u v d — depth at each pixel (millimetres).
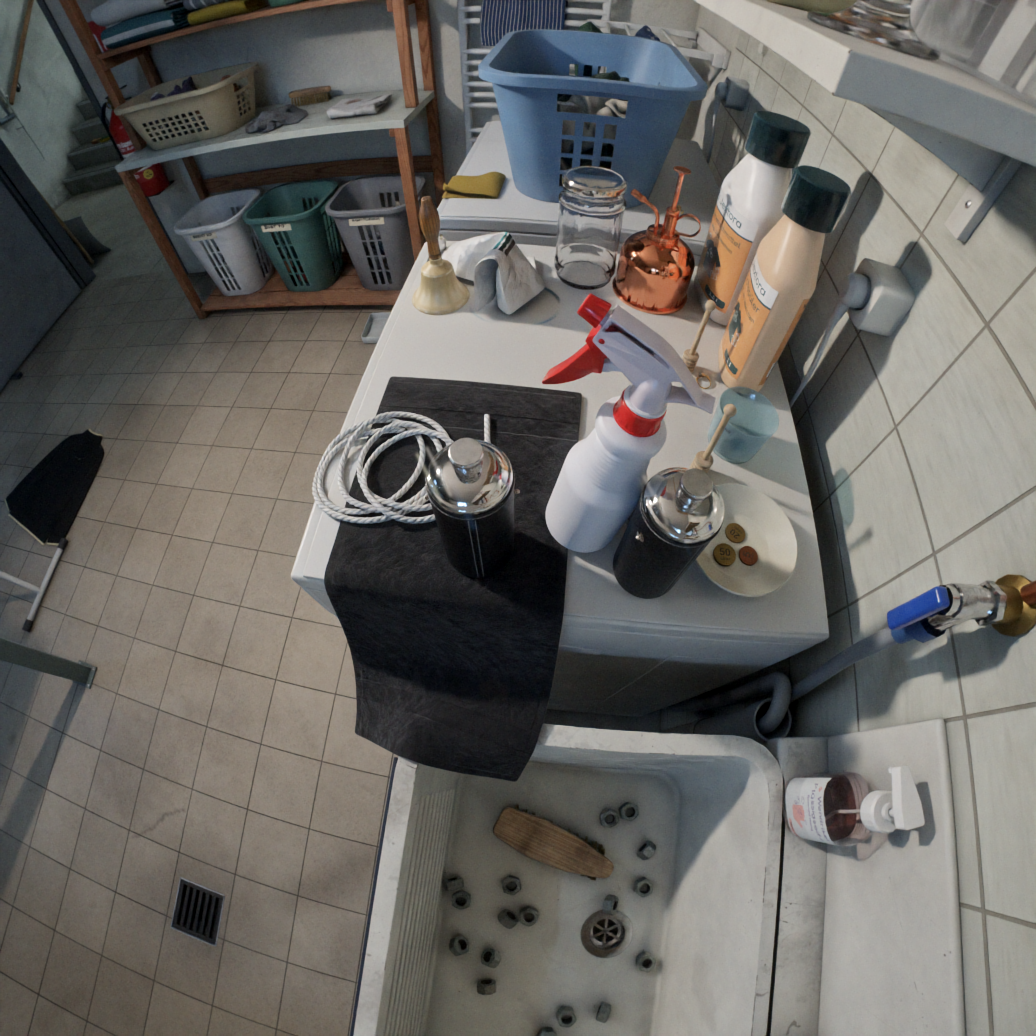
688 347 604
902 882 283
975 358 304
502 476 344
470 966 529
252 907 980
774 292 428
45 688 1230
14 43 2358
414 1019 447
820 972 334
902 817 271
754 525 472
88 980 820
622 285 631
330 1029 834
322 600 511
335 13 1208
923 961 234
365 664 529
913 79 119
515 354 592
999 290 272
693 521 329
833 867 376
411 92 1274
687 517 329
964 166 255
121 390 1895
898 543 406
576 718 1171
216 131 1320
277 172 1792
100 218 2983
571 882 592
